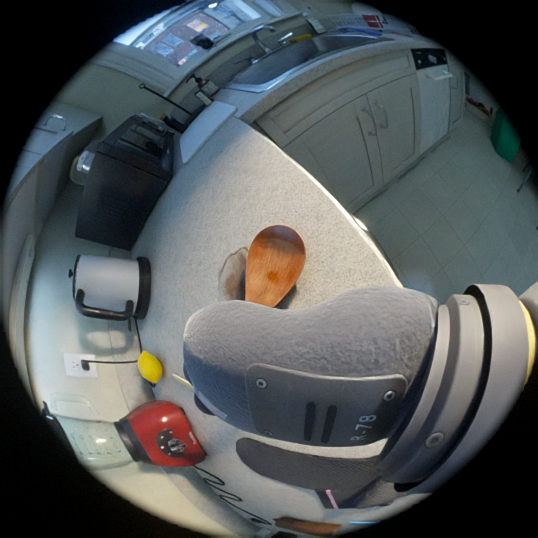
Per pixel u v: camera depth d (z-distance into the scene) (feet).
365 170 2.315
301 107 1.208
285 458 0.438
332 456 0.368
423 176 2.601
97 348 0.963
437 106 1.191
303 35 0.997
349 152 1.903
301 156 1.714
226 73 1.605
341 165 2.069
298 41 1.092
